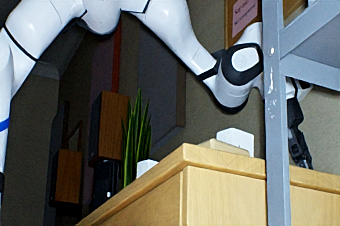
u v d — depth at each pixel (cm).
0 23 414.5
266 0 78.8
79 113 388.7
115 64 307.7
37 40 130.4
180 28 139.4
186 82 218.6
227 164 87.2
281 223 68.2
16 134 449.8
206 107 198.6
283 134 75.4
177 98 214.2
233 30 183.8
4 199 432.9
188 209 83.8
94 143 264.2
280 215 68.6
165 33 138.7
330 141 132.5
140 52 263.9
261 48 136.0
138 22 288.3
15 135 449.2
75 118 398.6
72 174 344.5
